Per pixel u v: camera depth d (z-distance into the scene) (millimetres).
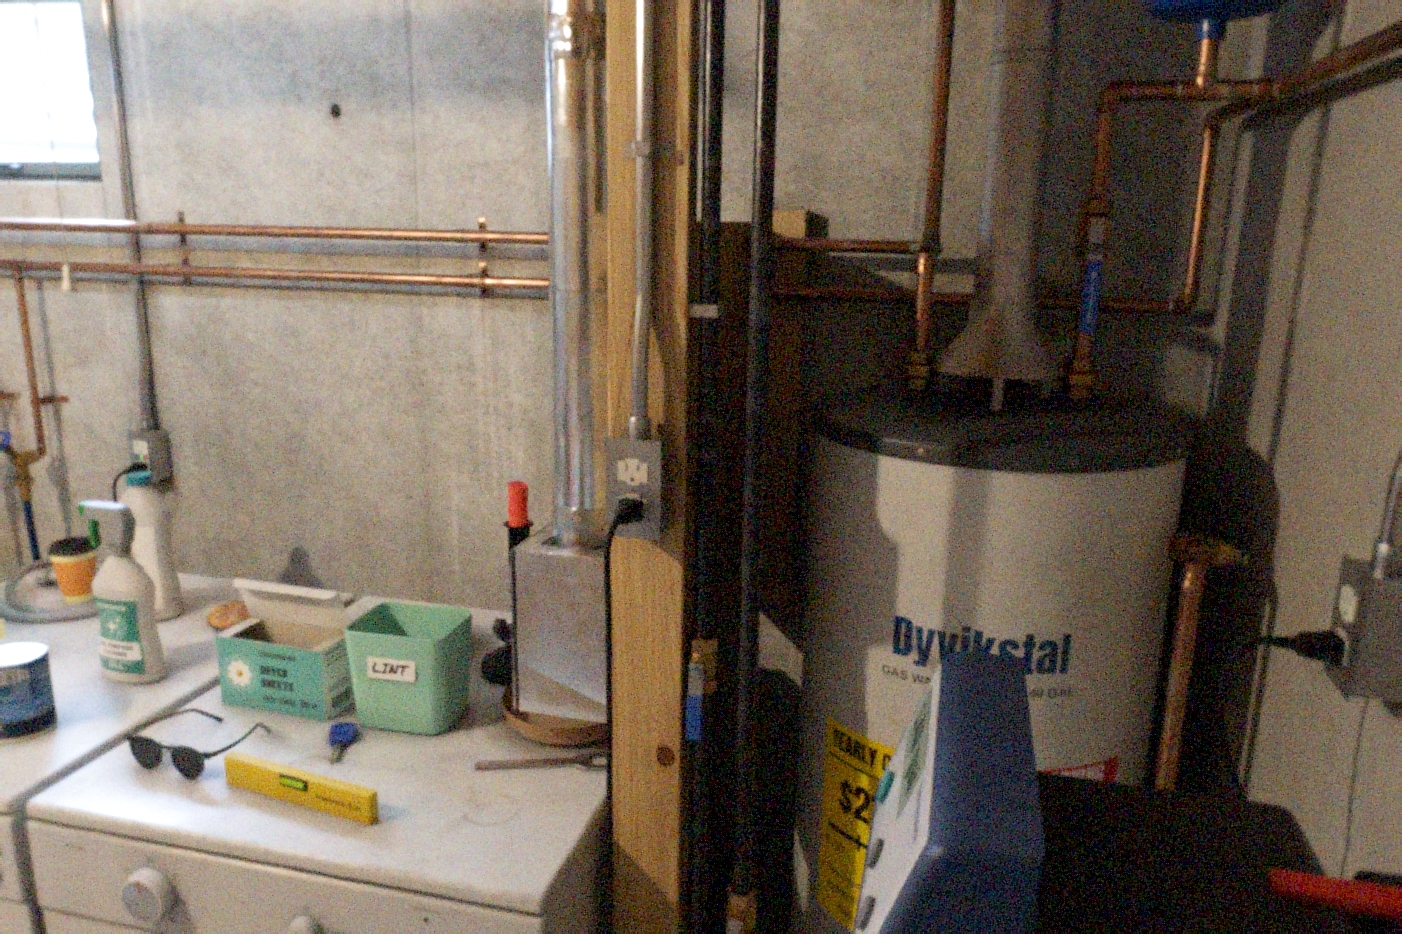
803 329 1764
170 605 1821
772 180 988
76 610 1819
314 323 2013
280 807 1257
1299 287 1194
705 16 1024
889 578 1211
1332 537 1031
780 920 2057
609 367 1119
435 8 1812
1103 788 655
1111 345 1663
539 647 1306
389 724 1442
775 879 2039
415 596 2097
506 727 1465
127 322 2120
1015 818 495
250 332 2053
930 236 1414
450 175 1875
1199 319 1622
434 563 2068
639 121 1032
